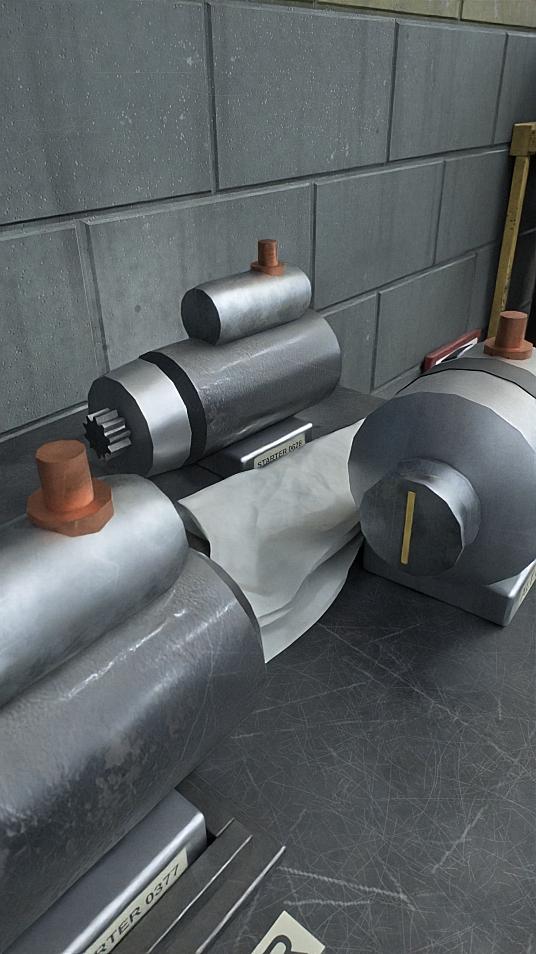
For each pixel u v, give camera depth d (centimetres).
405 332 129.9
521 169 139.1
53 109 62.2
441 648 42.3
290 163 89.5
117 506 25.0
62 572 22.7
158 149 72.6
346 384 119.2
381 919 28.6
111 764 23.8
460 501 37.9
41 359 69.7
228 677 27.8
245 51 77.5
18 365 67.9
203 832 29.2
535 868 30.4
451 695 39.1
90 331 73.3
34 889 22.0
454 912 28.8
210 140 78.2
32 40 58.8
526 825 32.1
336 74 90.9
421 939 27.9
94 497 24.5
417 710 38.2
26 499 58.9
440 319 140.1
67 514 23.5
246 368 56.7
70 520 23.2
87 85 64.1
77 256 69.1
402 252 119.3
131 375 52.0
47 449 23.6
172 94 71.8
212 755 35.9
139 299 77.2
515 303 171.1
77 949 24.6
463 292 144.6
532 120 143.5
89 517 23.5
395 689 39.5
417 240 122.1
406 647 42.5
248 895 29.0
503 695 39.0
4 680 21.3
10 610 21.3
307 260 99.1
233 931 28.3
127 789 24.4
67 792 22.6
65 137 64.0
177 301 81.8
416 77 105.5
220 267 85.6
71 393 74.0
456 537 36.6
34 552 22.6
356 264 109.3
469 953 27.5
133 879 26.6
